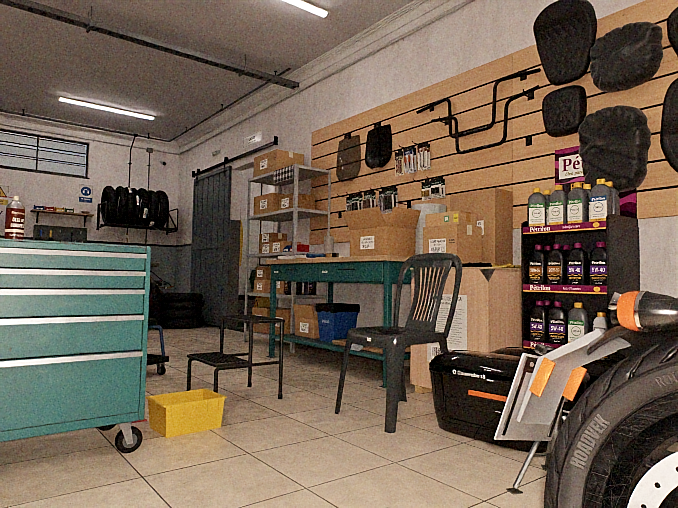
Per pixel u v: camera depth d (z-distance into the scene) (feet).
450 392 7.496
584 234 9.759
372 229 11.472
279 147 19.507
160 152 27.717
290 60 17.385
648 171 8.964
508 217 10.768
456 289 8.506
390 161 14.325
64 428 5.933
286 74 18.577
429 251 10.643
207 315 23.762
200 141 25.889
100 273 6.134
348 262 11.885
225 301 22.260
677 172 8.448
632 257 8.811
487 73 11.820
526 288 9.414
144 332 6.526
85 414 6.062
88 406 6.085
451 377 7.493
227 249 22.404
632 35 8.864
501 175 11.374
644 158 8.731
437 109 13.006
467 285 9.390
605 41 9.229
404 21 14.153
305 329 14.246
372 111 15.064
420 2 13.478
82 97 21.389
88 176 25.451
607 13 9.759
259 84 19.580
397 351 7.729
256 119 21.145
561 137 10.287
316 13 14.046
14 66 18.353
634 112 8.665
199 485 5.506
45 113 23.606
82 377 6.055
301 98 18.412
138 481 5.590
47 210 23.724
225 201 22.862
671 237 8.697
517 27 11.331
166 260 27.710
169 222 27.886
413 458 6.456
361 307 15.141
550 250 9.602
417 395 10.017
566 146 10.193
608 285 8.253
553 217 9.179
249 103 21.326
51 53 17.213
